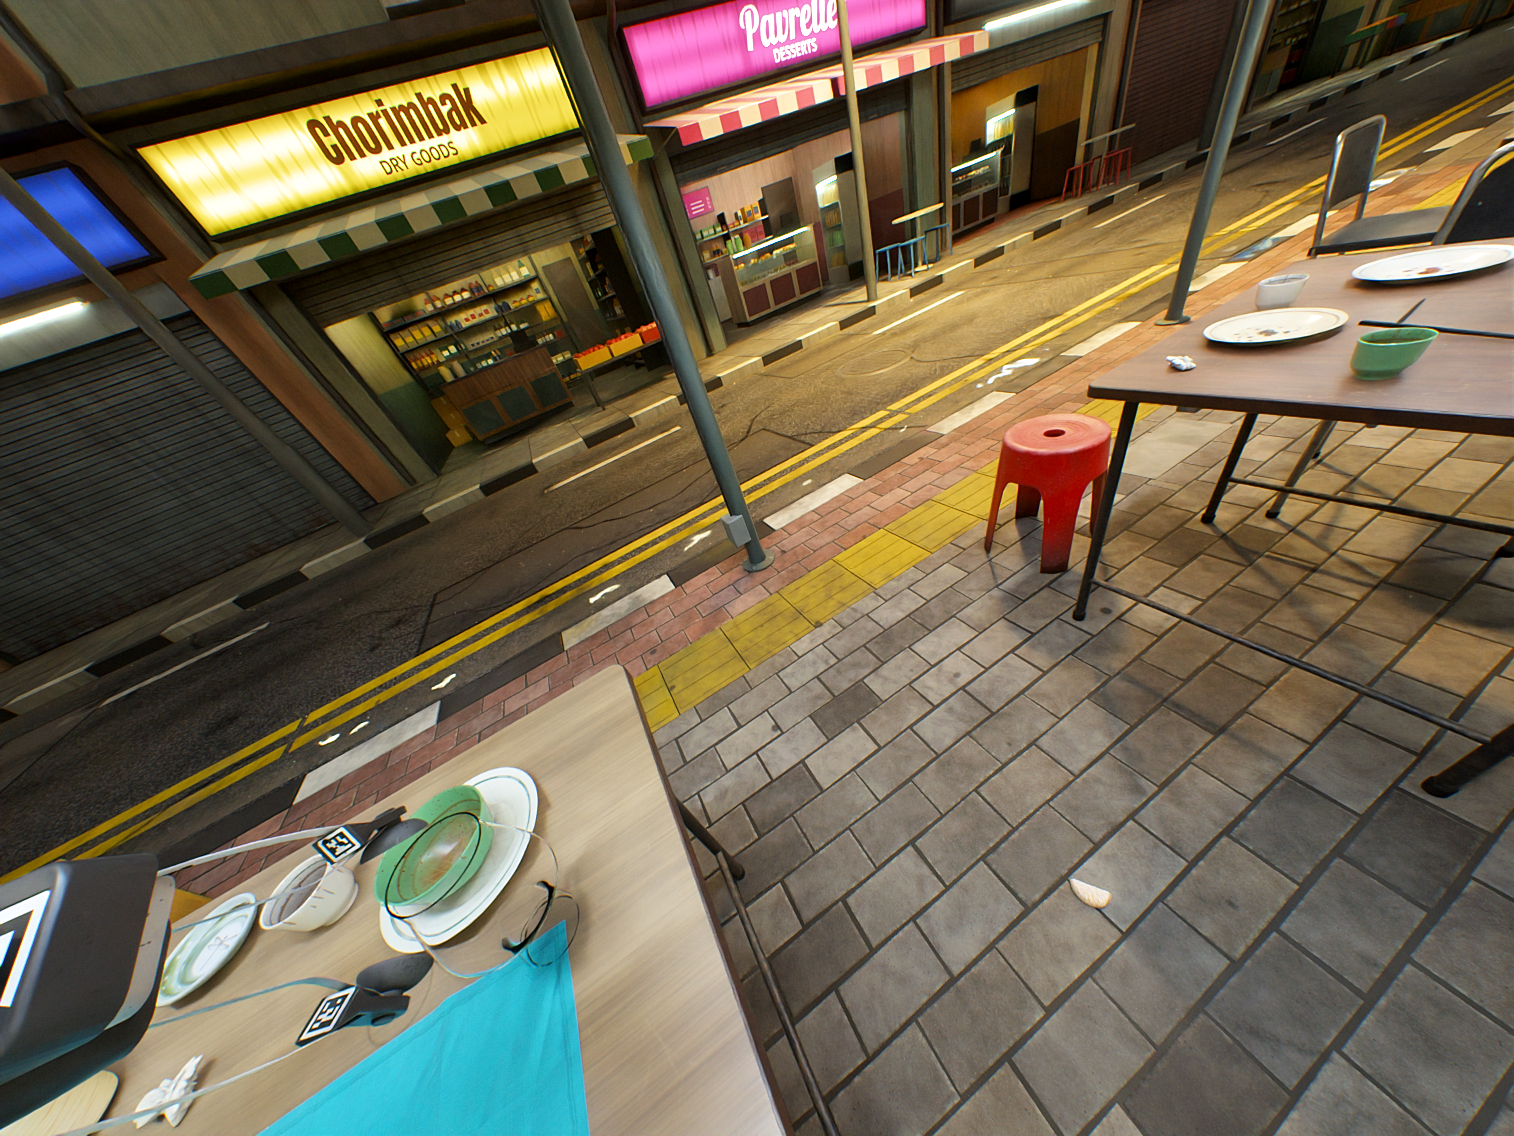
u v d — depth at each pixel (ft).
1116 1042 2.248
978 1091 2.265
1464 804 2.519
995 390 8.972
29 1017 0.386
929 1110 2.261
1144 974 2.395
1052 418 4.544
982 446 7.314
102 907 0.450
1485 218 3.447
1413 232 5.198
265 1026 1.335
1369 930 2.279
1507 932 2.146
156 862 0.501
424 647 7.834
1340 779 2.763
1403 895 2.336
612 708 1.932
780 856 3.408
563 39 3.338
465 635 7.727
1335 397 2.057
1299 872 2.510
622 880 1.345
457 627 8.042
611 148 3.730
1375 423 1.951
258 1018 1.360
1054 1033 2.333
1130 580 4.383
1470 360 1.971
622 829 1.475
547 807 1.635
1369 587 3.620
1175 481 5.273
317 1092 1.162
